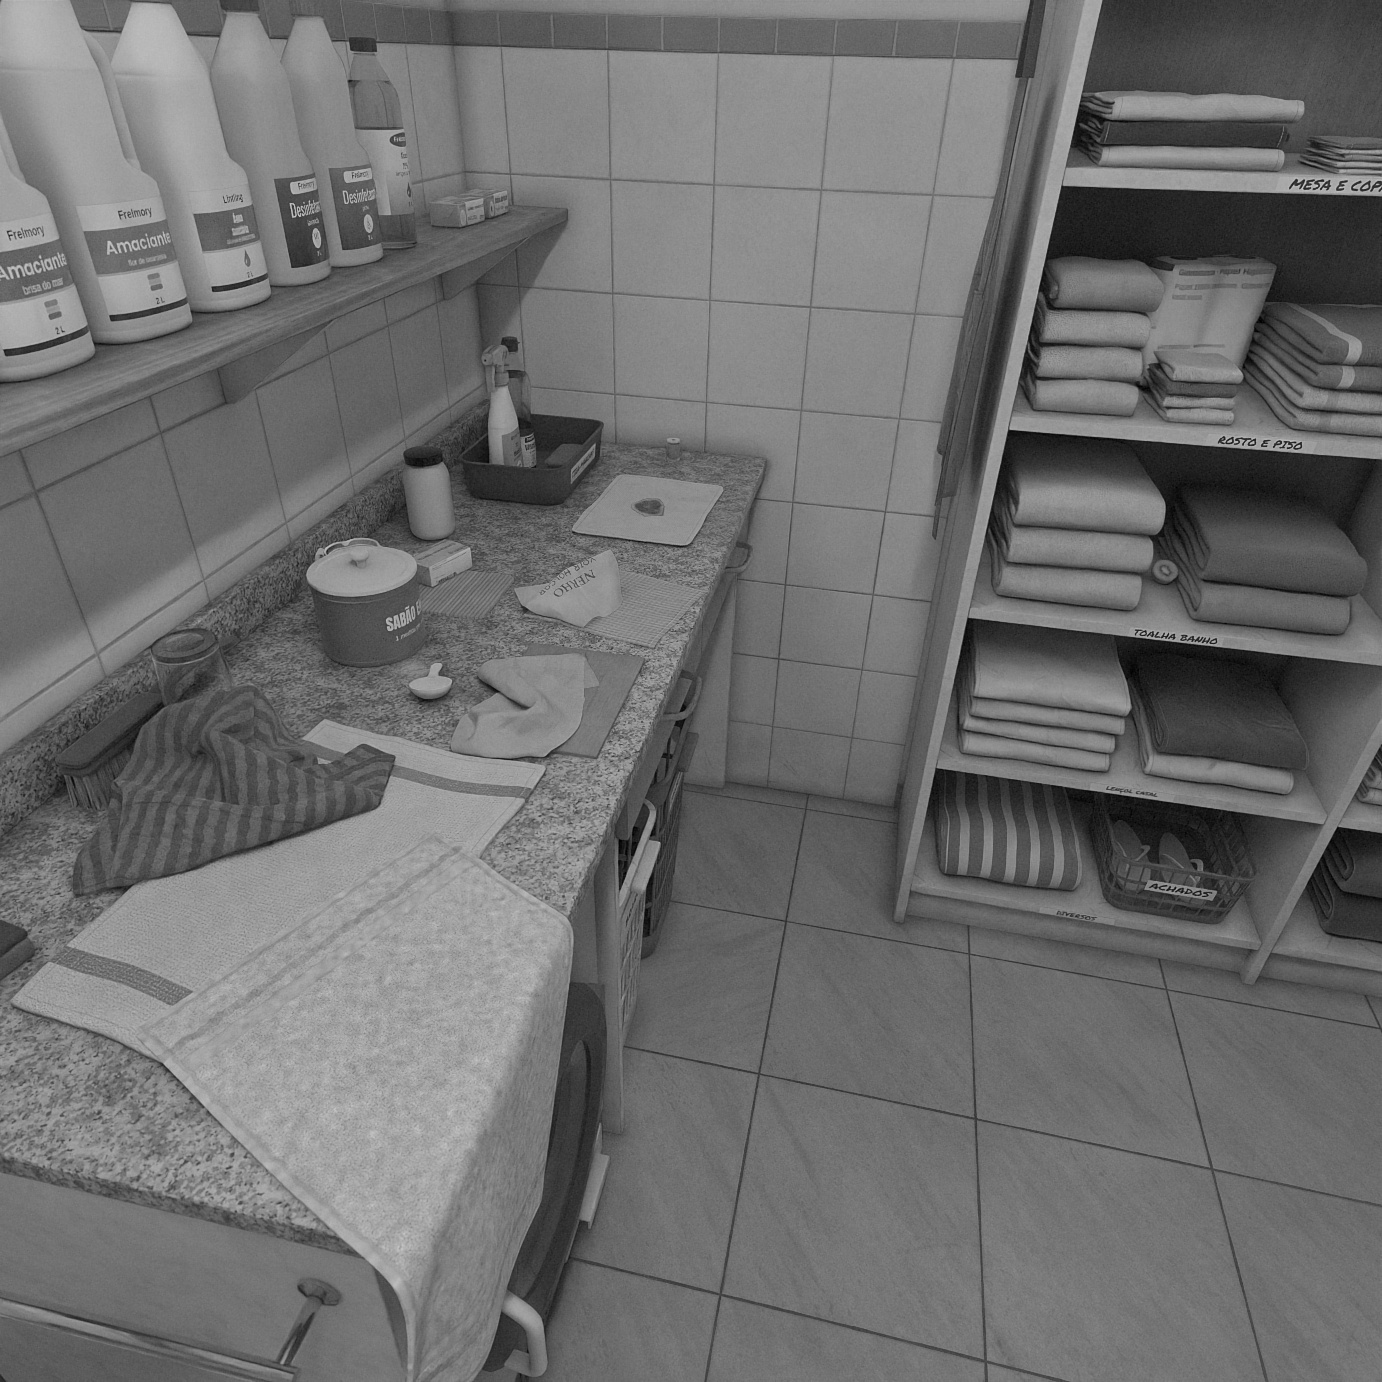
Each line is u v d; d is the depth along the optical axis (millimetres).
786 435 2028
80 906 945
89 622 1123
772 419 2016
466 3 1740
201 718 1063
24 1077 790
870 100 1681
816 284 1857
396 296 1692
